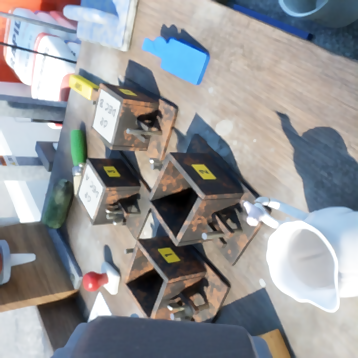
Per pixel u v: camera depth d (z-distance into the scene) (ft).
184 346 0.207
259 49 1.546
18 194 5.036
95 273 2.395
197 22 1.842
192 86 1.873
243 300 1.618
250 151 1.585
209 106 1.778
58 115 3.943
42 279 2.873
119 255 2.439
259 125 1.547
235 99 1.650
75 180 2.731
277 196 1.479
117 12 2.318
